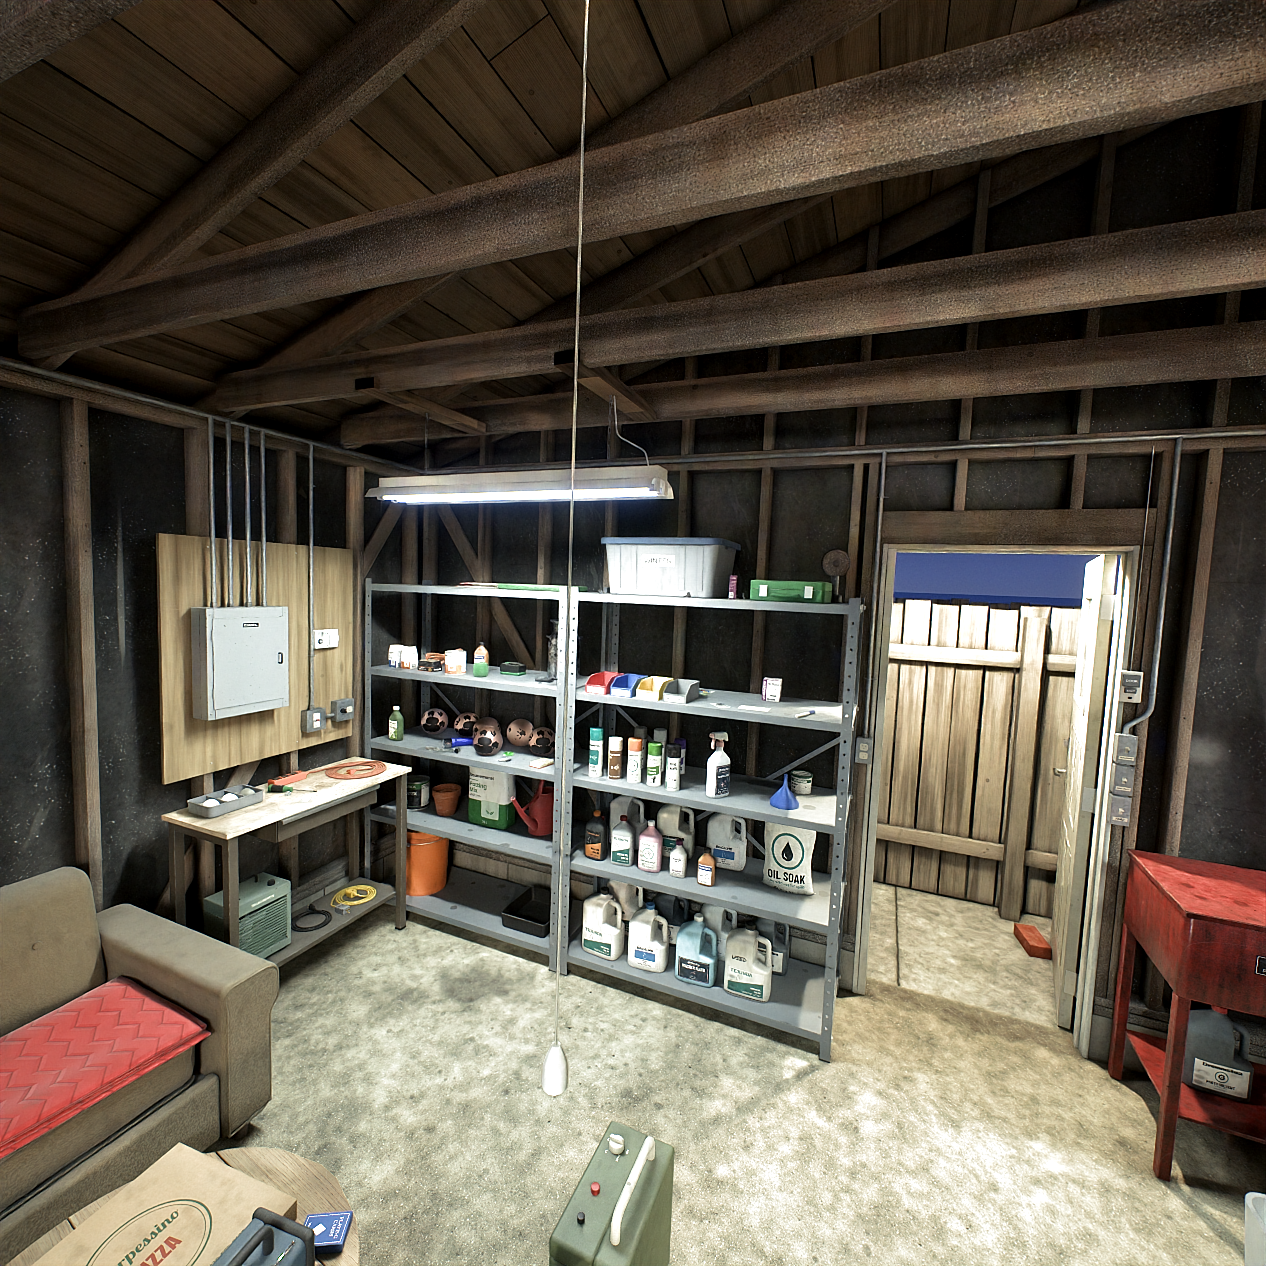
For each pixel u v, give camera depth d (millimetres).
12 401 1998
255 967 1926
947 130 875
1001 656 3475
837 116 932
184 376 2413
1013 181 2407
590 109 1729
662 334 1692
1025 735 3376
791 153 961
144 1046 1710
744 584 2972
